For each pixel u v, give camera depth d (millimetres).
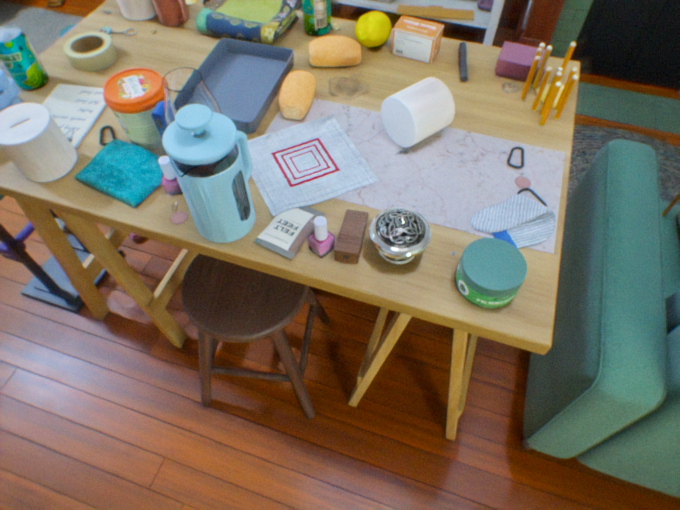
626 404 846
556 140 959
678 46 2076
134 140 930
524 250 805
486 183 891
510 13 2475
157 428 1364
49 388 1431
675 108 2156
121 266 1209
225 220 770
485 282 703
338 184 888
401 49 1110
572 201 1300
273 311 1070
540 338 713
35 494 1268
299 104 965
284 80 1066
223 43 1114
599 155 1192
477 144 951
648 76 2218
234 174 716
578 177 1913
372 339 1263
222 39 1107
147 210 857
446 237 821
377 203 864
